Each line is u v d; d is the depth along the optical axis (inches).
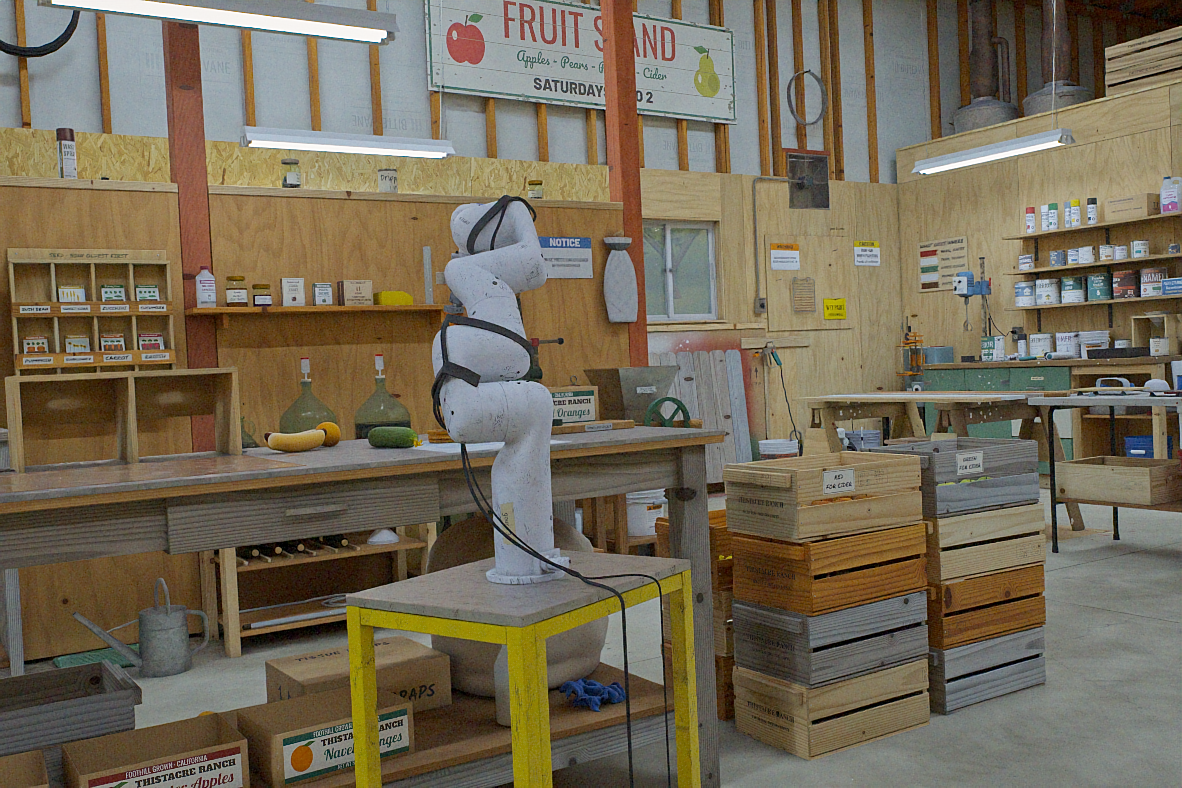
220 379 104.53
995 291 347.86
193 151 177.18
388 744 91.16
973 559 125.13
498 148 302.47
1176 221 297.88
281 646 169.01
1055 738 114.31
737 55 346.72
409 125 288.77
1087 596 176.82
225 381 102.98
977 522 125.45
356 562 190.13
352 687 67.42
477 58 294.93
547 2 306.27
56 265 166.25
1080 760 108.01
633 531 207.14
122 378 98.38
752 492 116.54
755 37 350.14
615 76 220.22
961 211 357.17
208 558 174.48
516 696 59.89
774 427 349.86
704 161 339.79
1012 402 238.47
